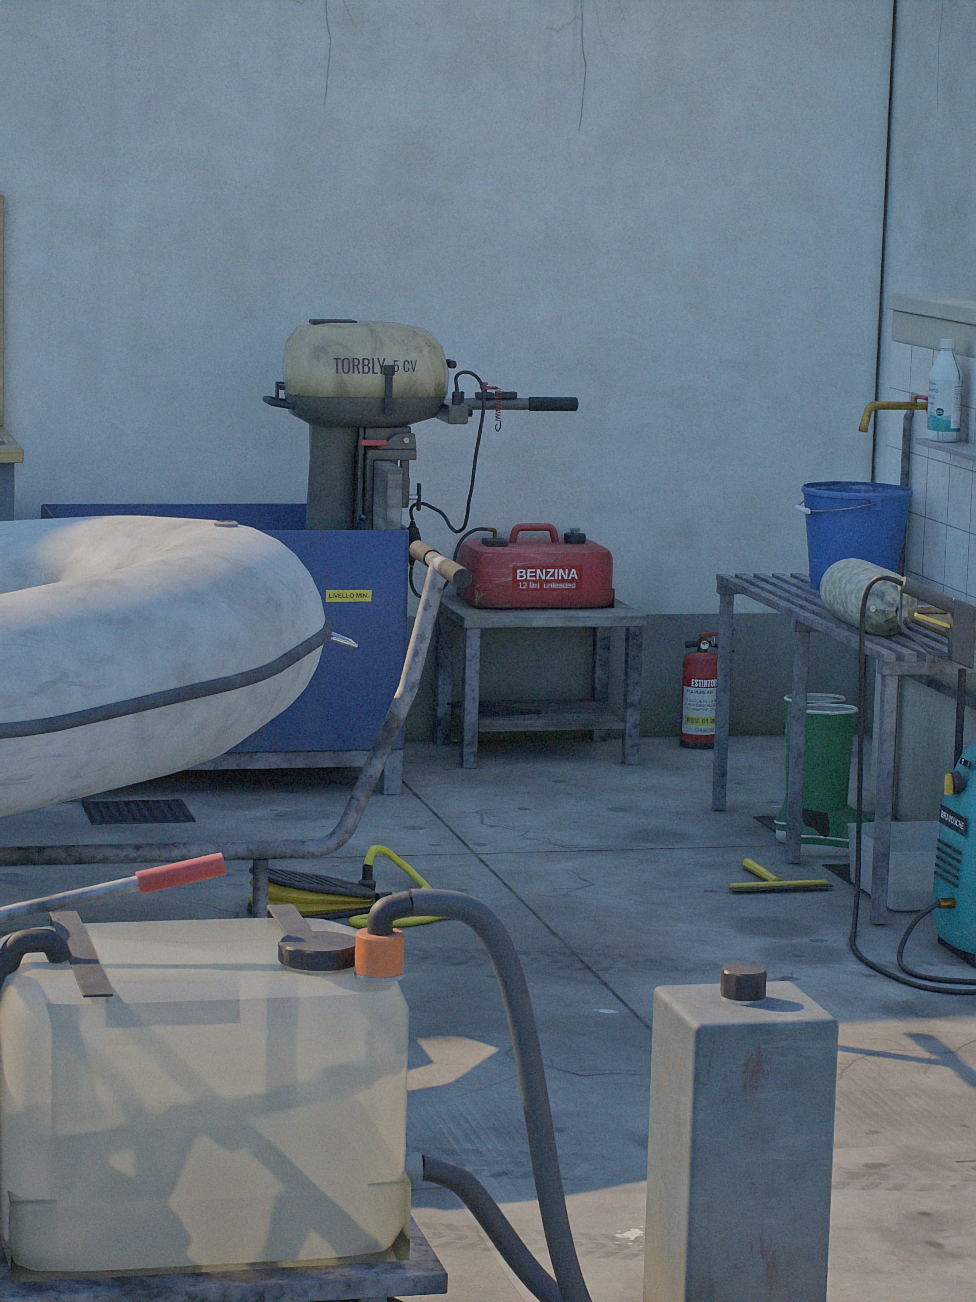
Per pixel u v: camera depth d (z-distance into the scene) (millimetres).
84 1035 4290
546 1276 4765
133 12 8698
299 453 8998
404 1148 4476
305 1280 4387
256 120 8820
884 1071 6122
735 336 9230
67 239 8757
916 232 9055
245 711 6080
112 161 8750
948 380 7789
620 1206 5320
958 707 7073
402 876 7580
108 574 6036
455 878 7574
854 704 9495
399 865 7477
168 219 8810
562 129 9017
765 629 9394
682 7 9038
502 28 8932
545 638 9246
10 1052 4321
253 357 8925
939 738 8053
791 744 7770
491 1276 4986
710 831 8149
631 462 9222
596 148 9048
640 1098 5912
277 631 6177
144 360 8858
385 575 8380
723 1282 4667
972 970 6873
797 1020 4633
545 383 9126
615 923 7191
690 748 9212
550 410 8801
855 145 9218
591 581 8956
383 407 8451
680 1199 4671
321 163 8880
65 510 8733
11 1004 4334
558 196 9046
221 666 5994
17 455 8198
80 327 8803
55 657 5785
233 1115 4353
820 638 9437
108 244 8784
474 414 9094
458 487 9118
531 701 9220
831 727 7838
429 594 6596
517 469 9148
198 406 8912
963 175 8709
